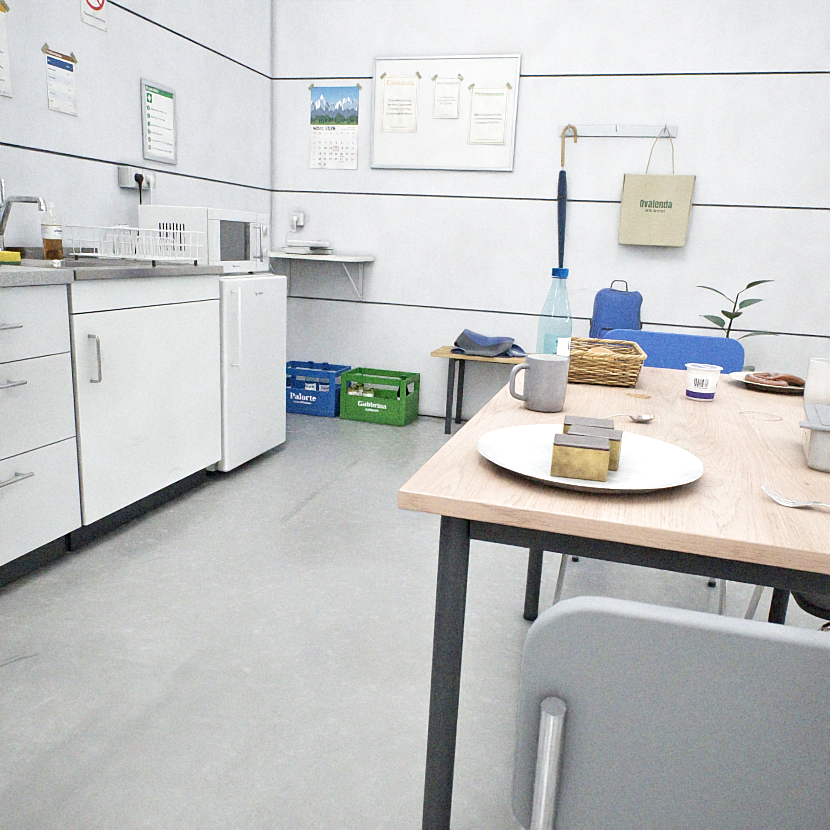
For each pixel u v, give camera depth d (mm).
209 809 1331
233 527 2614
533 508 822
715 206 3765
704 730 488
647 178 3759
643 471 966
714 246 3802
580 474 916
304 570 2306
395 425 4182
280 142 4353
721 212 3760
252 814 1325
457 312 4264
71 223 2911
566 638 491
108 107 3034
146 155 3280
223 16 3747
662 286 3915
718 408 1422
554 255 4041
